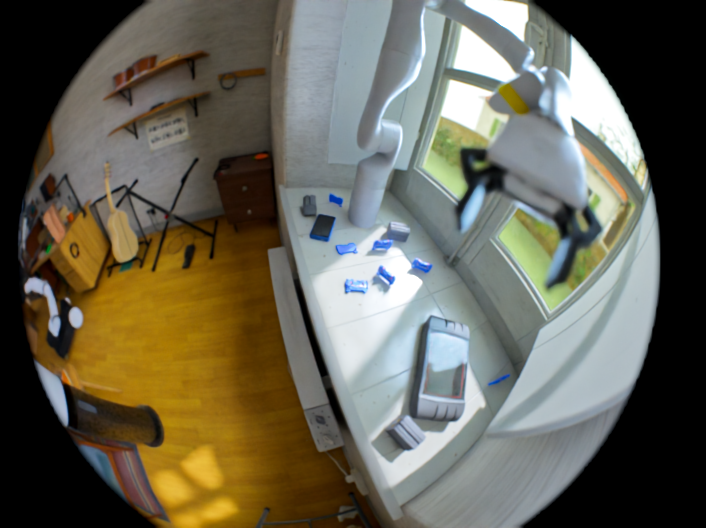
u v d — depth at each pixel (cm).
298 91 46.7
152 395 67.7
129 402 54.8
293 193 71.7
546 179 8.2
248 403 85.5
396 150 43.7
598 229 5.6
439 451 23.2
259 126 135.6
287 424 81.7
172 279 127.4
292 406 89.2
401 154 58.1
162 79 62.1
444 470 19.8
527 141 9.7
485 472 12.3
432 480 18.6
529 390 14.6
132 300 105.1
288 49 34.7
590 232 6.1
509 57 10.3
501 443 16.6
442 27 22.3
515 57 9.2
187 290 124.4
